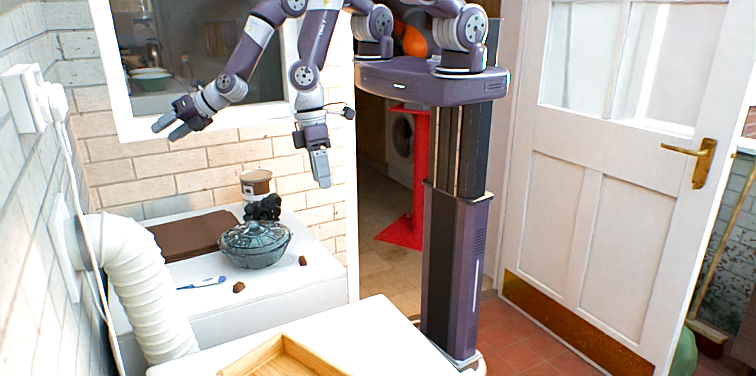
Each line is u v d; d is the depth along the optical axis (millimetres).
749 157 2031
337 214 1889
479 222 1516
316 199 1821
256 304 1121
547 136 2027
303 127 976
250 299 1109
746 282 2136
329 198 1846
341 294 1232
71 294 783
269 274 1197
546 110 2005
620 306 1881
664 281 1682
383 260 2923
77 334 786
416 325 1945
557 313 2175
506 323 2338
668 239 1640
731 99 1388
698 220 1538
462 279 1591
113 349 994
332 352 928
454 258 1593
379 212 3586
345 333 980
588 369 2041
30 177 694
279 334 899
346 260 1989
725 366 2045
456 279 1610
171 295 920
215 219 1455
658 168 1622
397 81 1231
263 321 1147
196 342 1009
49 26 1258
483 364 1737
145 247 852
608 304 1931
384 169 4379
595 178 1854
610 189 1819
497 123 2428
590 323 2015
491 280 2697
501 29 2278
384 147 4170
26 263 576
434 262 1693
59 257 755
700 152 1449
